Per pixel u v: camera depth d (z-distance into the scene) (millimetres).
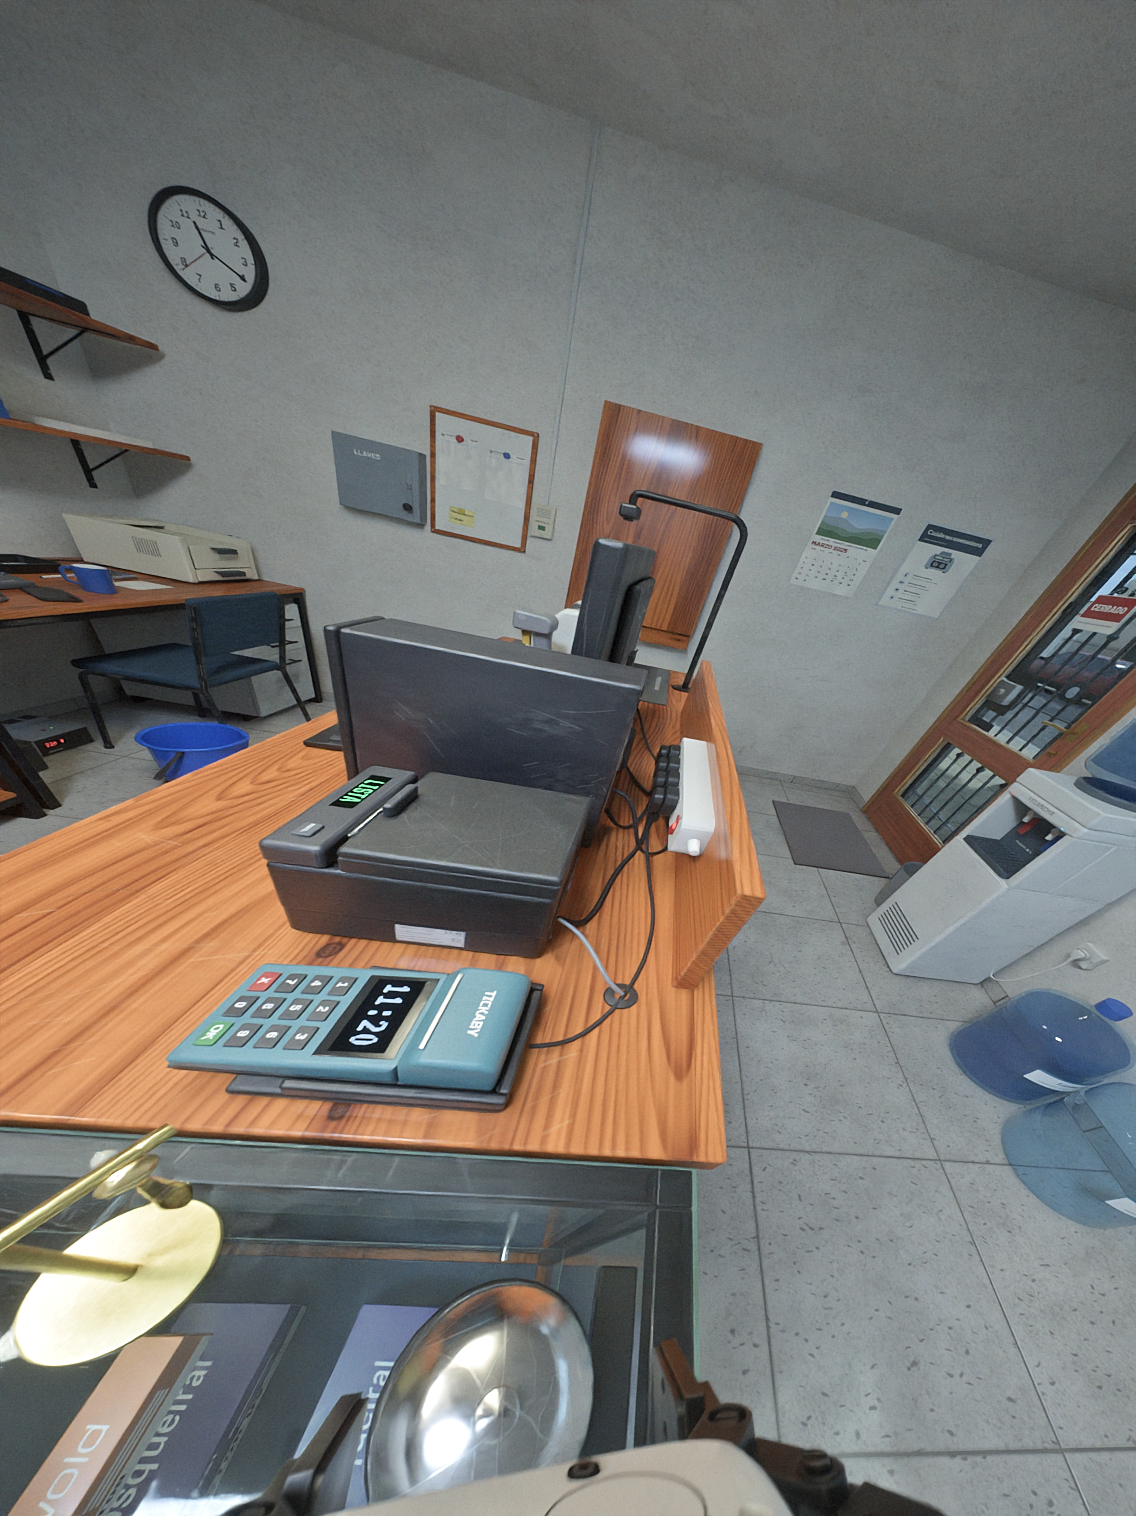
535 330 1675
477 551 2160
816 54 1070
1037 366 1725
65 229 1529
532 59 1238
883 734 2810
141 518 1964
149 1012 313
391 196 1478
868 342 1687
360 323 1667
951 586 2239
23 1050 281
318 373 1757
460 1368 188
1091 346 1688
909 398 1788
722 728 643
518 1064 310
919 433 1858
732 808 436
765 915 1812
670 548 2068
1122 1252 1040
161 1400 313
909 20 968
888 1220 1000
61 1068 277
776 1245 923
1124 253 1402
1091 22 905
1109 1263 1016
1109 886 1310
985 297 1610
